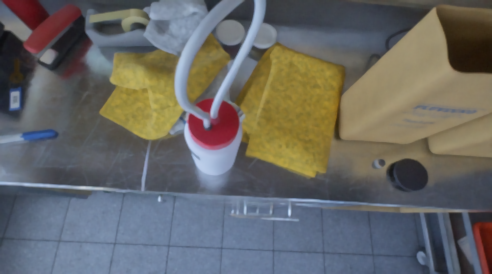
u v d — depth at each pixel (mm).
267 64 554
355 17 595
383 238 1347
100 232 1251
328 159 505
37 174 464
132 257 1228
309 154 487
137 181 474
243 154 506
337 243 1321
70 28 558
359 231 1349
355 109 475
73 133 493
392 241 1346
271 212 821
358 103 467
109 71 541
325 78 538
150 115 502
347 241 1328
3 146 475
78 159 478
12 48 541
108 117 504
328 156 504
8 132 484
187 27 511
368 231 1353
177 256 1244
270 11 590
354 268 1289
